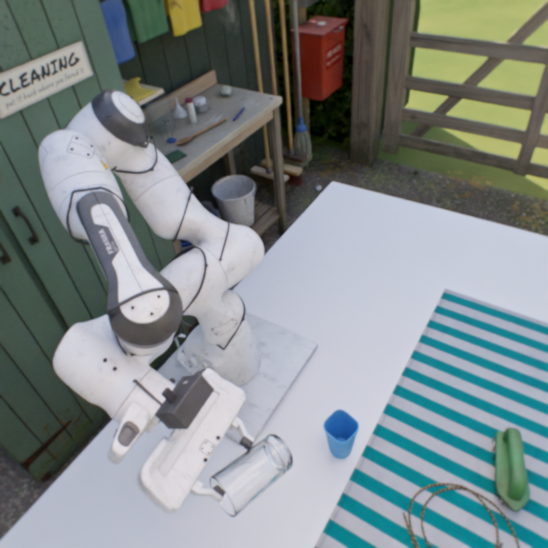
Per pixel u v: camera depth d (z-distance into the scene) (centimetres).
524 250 144.5
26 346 158.2
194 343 115.5
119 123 82.5
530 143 279.7
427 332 124.7
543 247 144.8
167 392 61.4
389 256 147.6
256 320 130.5
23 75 127.2
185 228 94.1
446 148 314.3
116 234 67.8
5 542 95.5
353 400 112.0
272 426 108.8
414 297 134.2
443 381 113.7
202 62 246.7
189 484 65.0
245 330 108.4
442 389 112.1
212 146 204.0
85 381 66.0
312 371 118.7
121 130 83.3
